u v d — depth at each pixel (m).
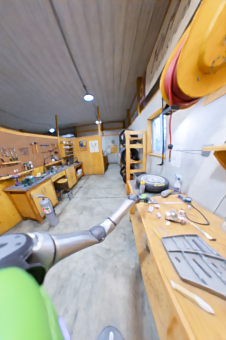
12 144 1.508
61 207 2.196
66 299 0.704
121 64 1.689
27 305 0.062
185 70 0.411
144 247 0.925
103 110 4.411
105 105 3.801
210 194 0.581
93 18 1.265
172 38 0.933
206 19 0.378
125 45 1.468
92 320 0.630
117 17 1.272
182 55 0.398
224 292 0.290
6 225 1.380
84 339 0.600
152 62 1.282
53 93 2.367
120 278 0.773
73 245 0.239
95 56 1.553
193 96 0.439
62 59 1.584
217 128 0.532
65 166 3.063
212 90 0.434
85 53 1.513
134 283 0.737
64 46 1.450
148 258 0.789
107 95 2.880
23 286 0.069
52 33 1.353
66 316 0.655
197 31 0.383
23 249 0.138
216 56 0.391
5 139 1.406
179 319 0.256
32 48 1.509
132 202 0.540
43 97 2.477
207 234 0.435
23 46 1.509
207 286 0.278
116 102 3.531
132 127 3.516
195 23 0.379
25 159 1.816
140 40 1.452
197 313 0.258
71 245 0.233
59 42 1.421
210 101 0.560
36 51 1.529
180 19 0.882
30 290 0.068
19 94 2.328
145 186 1.022
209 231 0.450
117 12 1.249
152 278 0.648
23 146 1.747
